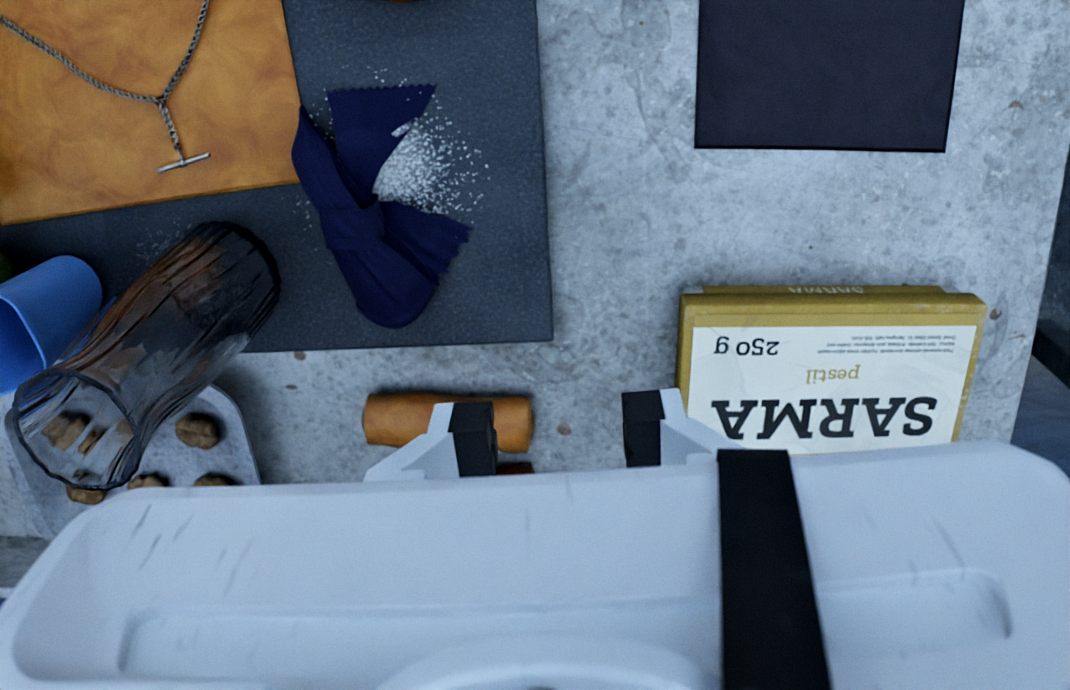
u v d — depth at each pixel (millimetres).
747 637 107
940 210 525
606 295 563
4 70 485
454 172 507
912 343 519
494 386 597
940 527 132
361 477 637
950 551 126
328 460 632
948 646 112
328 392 606
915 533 131
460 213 518
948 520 133
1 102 494
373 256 497
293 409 614
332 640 127
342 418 615
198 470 641
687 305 517
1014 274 541
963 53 480
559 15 486
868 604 122
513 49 473
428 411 578
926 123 499
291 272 540
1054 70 480
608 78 501
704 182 526
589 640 102
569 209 538
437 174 508
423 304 526
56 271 506
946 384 531
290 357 595
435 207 516
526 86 482
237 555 144
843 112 500
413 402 581
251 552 145
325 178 482
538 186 508
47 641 121
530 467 608
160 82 487
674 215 537
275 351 566
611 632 123
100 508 159
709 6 477
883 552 129
